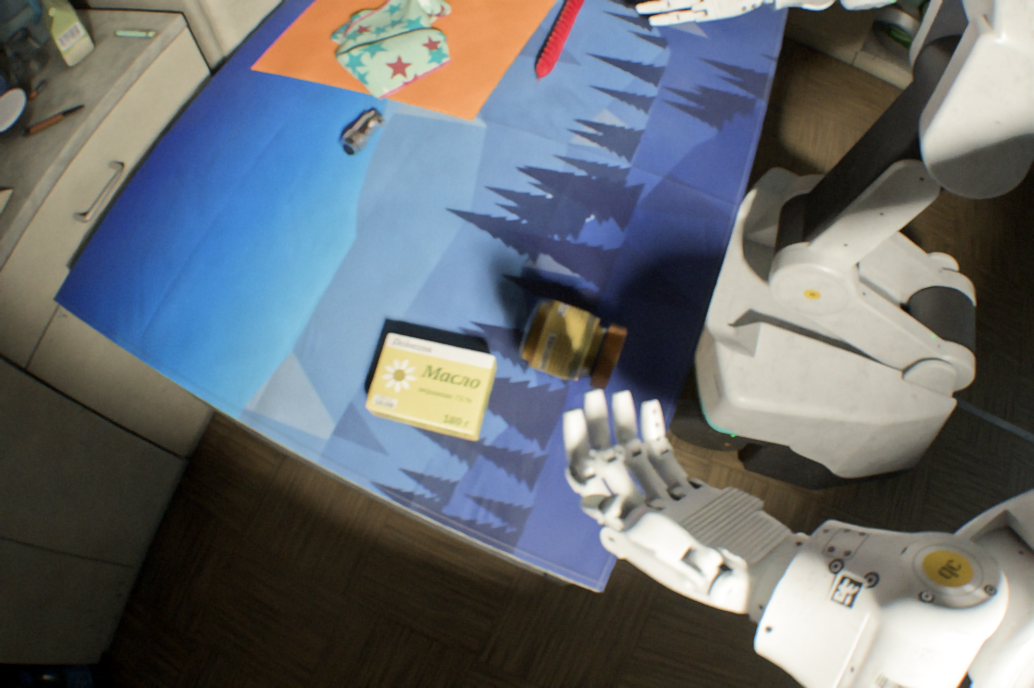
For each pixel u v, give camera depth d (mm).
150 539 1279
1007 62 428
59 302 638
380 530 1306
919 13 1881
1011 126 490
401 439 564
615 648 1191
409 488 546
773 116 1747
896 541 243
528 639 1206
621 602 1231
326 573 1267
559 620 1220
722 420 1090
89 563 999
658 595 1233
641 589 1240
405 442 563
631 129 701
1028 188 1658
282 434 568
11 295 680
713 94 725
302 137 714
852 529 266
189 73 878
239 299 627
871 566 234
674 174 673
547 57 726
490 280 626
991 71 450
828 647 239
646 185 668
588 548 521
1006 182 560
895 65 1727
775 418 1033
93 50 785
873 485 1299
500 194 667
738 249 1188
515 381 584
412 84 739
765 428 1076
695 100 720
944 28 562
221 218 671
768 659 1157
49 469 846
